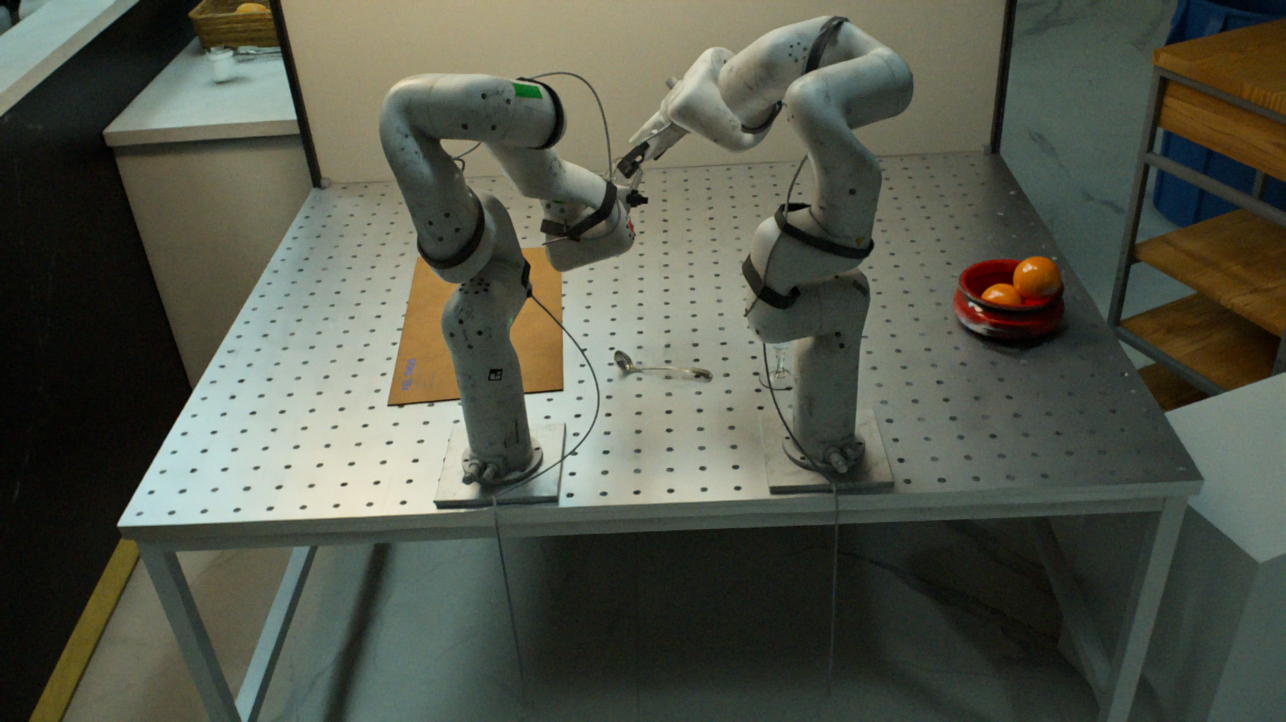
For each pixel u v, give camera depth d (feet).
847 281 5.170
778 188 8.453
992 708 7.402
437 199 4.900
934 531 8.825
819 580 8.450
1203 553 6.184
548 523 5.665
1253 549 5.881
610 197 5.569
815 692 7.590
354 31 8.286
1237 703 6.531
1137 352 10.713
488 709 7.622
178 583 5.937
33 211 7.760
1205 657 6.365
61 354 8.044
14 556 7.279
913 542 8.735
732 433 5.978
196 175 9.100
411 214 5.002
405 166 4.857
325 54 8.380
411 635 8.217
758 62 4.887
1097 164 14.207
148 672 8.046
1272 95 7.480
